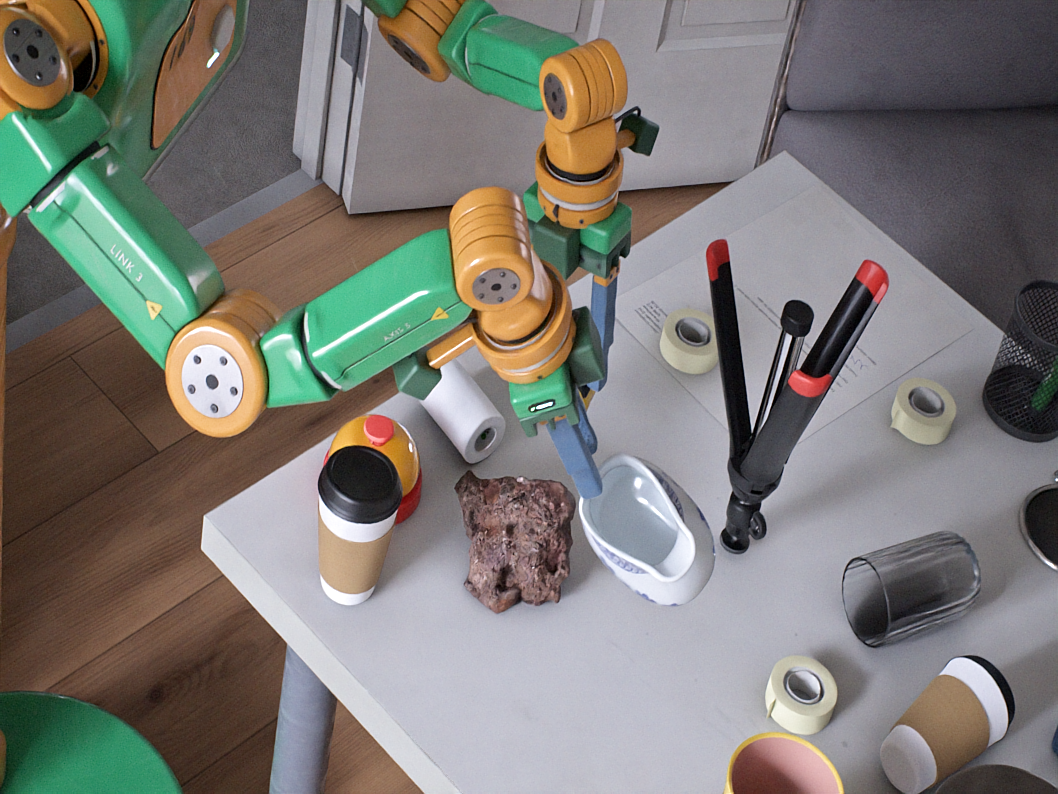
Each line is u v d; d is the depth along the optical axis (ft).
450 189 11.059
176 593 9.358
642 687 6.178
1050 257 8.981
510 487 6.298
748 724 6.159
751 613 6.413
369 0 6.322
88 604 9.246
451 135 10.862
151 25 5.363
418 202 11.046
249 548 6.252
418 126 10.768
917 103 9.599
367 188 10.896
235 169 11.065
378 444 6.350
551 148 5.998
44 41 5.154
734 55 11.112
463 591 6.285
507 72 6.103
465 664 6.125
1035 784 5.744
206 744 8.911
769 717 6.187
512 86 6.102
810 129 9.578
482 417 6.504
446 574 6.313
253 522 6.313
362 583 6.113
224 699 9.062
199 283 5.191
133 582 9.356
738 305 7.220
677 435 6.809
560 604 6.314
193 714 8.991
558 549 6.251
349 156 10.857
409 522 6.411
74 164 5.145
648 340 7.045
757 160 9.902
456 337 5.217
